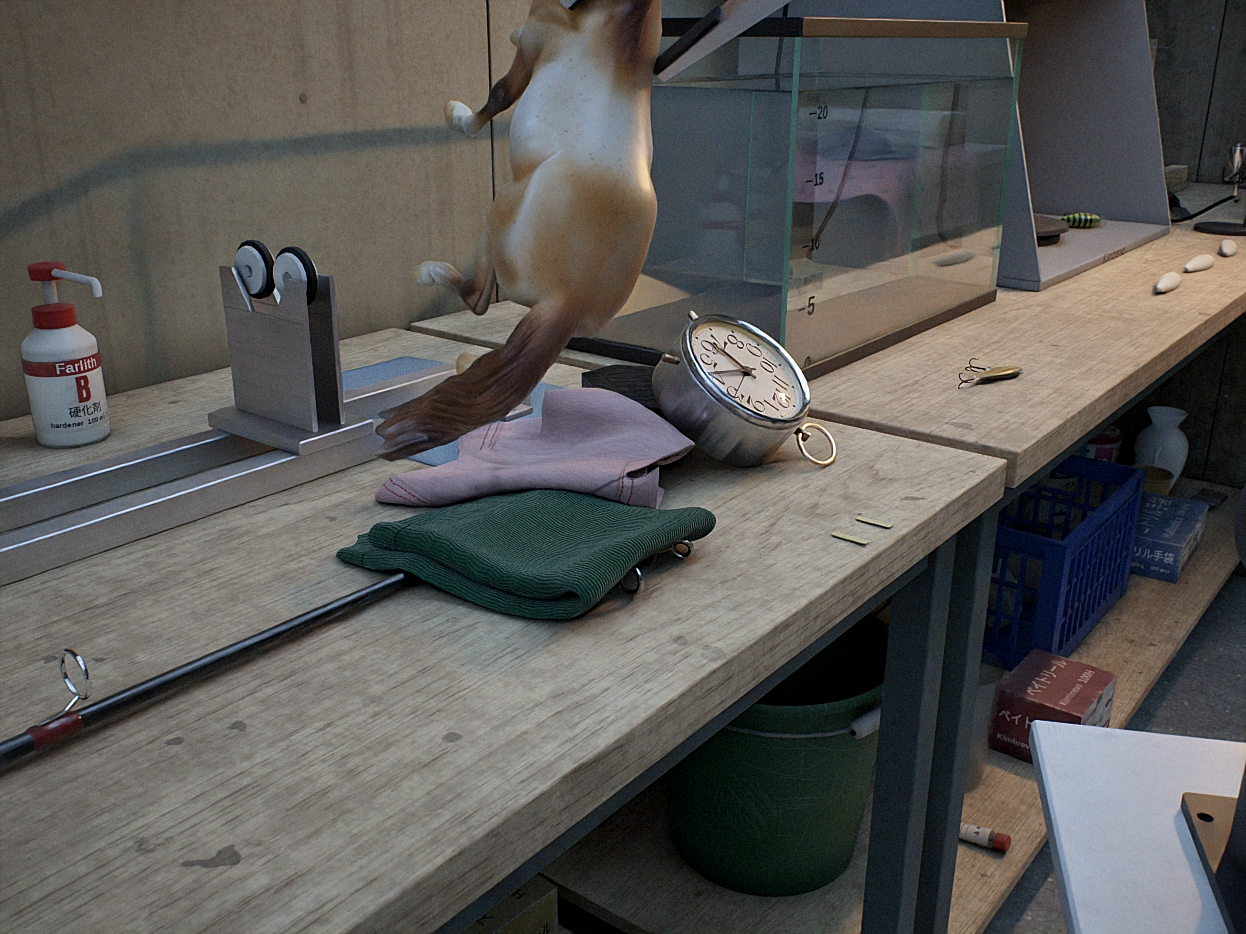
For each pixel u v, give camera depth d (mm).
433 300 1198
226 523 691
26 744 457
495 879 437
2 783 451
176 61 926
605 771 482
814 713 1152
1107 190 1755
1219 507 2326
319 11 1019
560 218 380
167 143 935
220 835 422
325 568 633
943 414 896
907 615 830
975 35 1089
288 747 475
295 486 748
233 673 529
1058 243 1565
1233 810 431
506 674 529
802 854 1244
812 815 1221
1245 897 387
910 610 828
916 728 852
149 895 393
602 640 559
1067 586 1673
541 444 790
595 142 387
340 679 525
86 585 613
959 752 937
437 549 603
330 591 607
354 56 1058
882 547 663
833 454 794
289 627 550
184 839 420
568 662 540
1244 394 2391
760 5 379
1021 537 1651
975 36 1089
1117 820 433
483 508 665
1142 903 392
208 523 691
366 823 429
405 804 440
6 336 868
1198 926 382
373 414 879
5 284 859
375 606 592
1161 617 1885
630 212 388
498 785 451
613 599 600
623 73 395
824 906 1256
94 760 466
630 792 559
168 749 473
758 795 1206
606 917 1255
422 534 609
